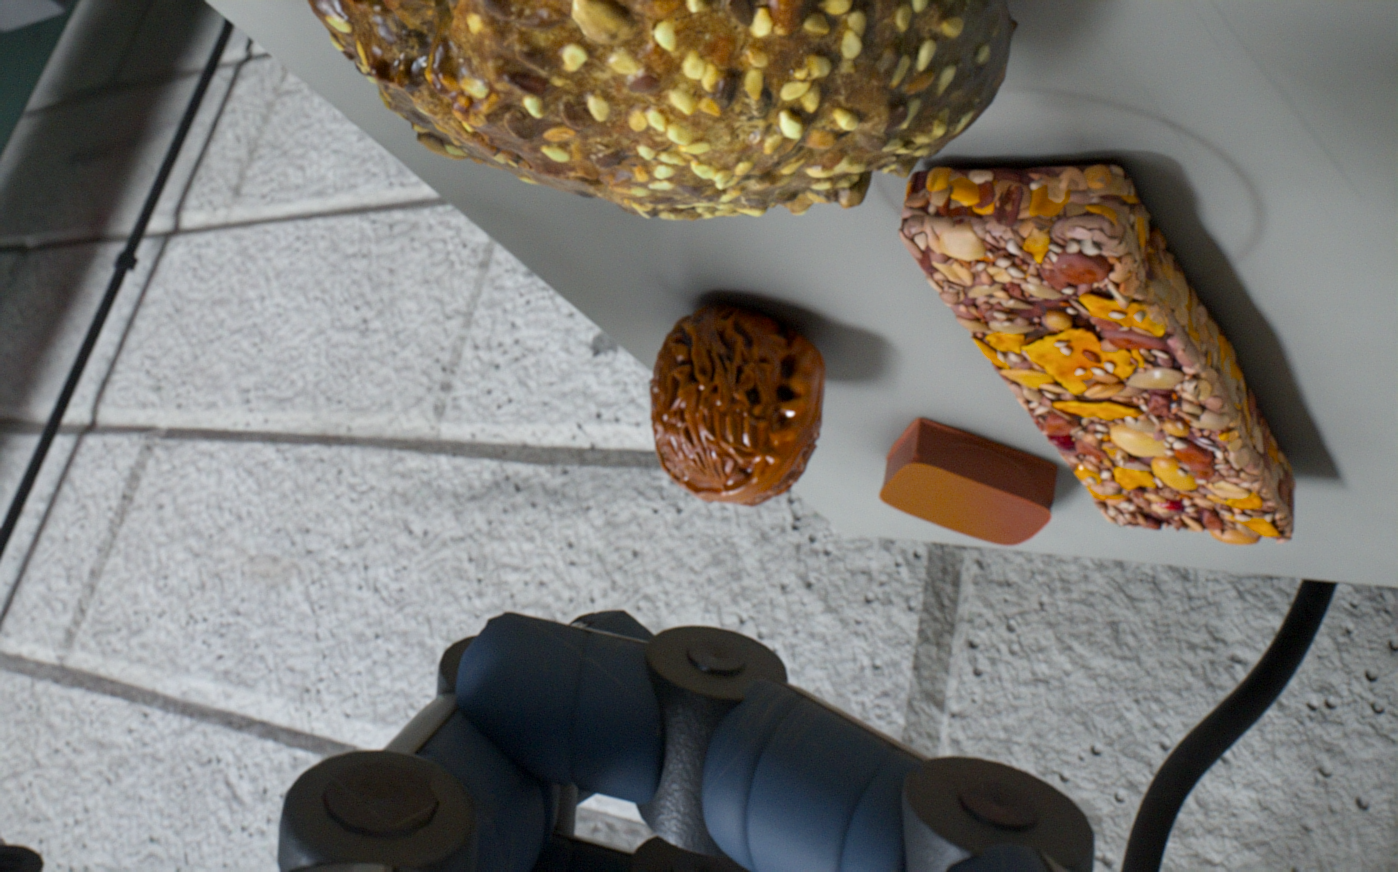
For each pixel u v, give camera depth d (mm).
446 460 614
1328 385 267
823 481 391
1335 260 237
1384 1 189
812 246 291
